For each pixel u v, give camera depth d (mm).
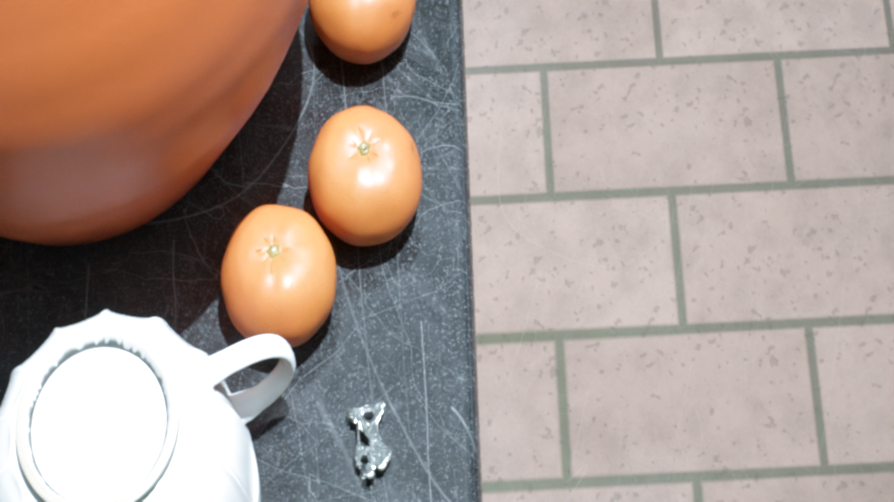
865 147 1549
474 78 1582
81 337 775
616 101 1570
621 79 1579
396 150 854
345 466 832
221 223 881
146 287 869
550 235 1521
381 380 848
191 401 772
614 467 1440
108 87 729
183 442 763
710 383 1467
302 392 846
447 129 900
